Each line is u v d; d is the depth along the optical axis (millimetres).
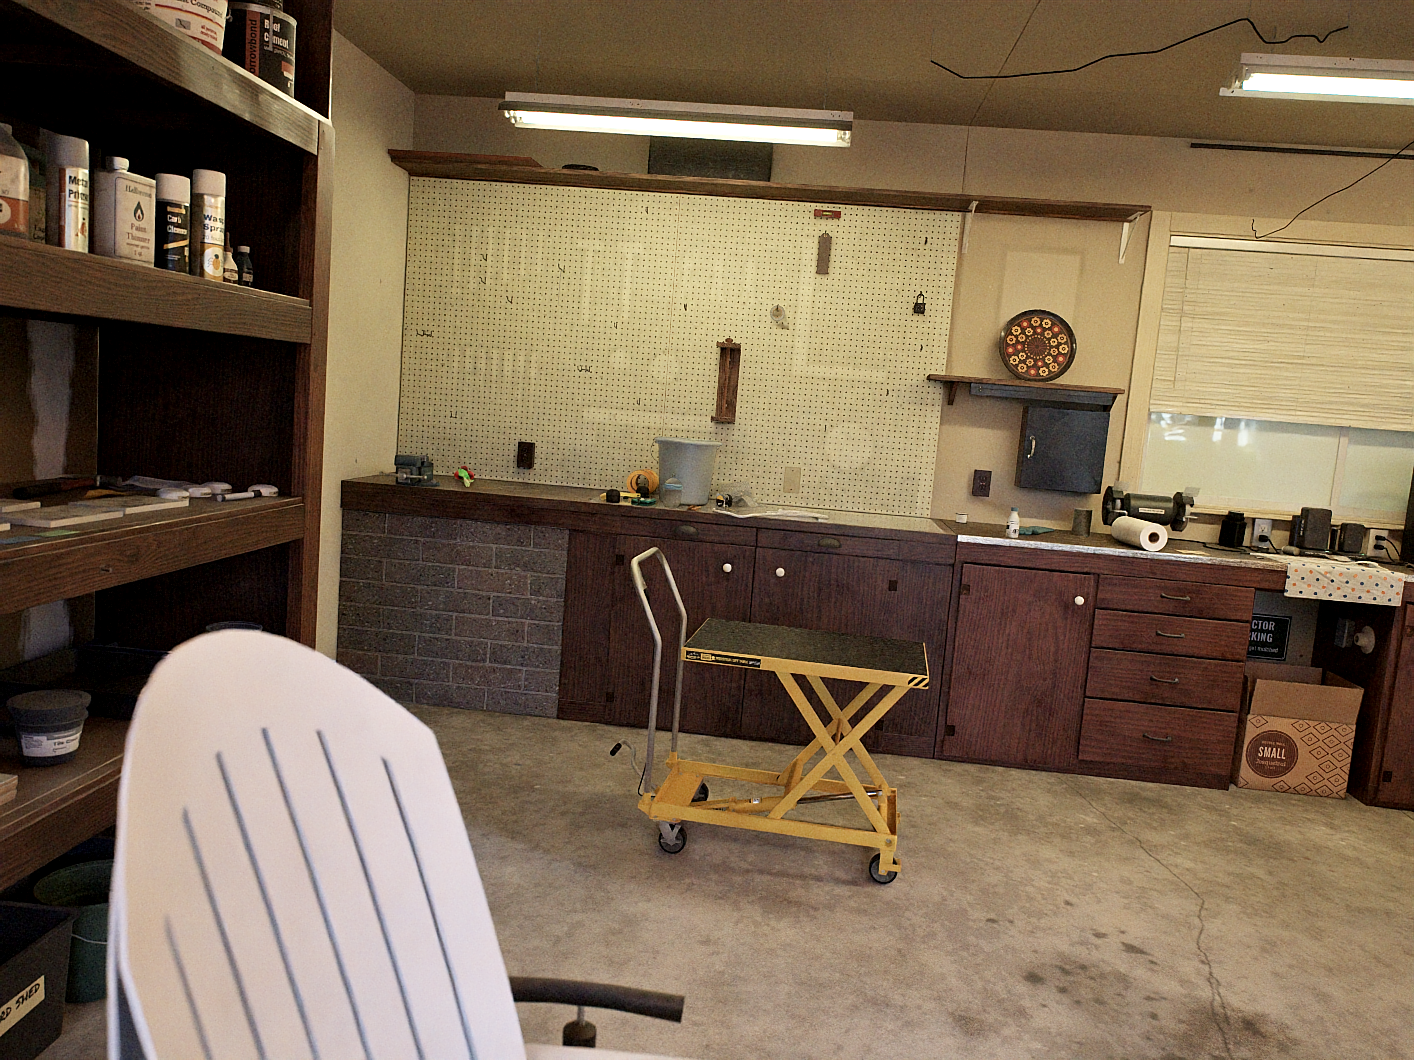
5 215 1728
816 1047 2298
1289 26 3225
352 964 869
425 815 995
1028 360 4611
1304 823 3906
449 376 4874
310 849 857
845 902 2982
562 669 4390
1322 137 4349
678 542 4273
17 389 2546
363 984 875
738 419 4776
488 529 4358
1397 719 4094
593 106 3737
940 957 2722
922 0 3242
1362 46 3340
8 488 2431
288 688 884
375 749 959
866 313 4678
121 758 2099
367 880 946
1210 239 4547
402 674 4456
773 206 4666
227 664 825
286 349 2764
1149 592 4128
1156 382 4643
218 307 2241
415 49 4136
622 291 4763
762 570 4254
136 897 634
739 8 3428
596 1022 2324
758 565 4254
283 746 859
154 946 638
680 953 2639
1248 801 4094
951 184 4615
